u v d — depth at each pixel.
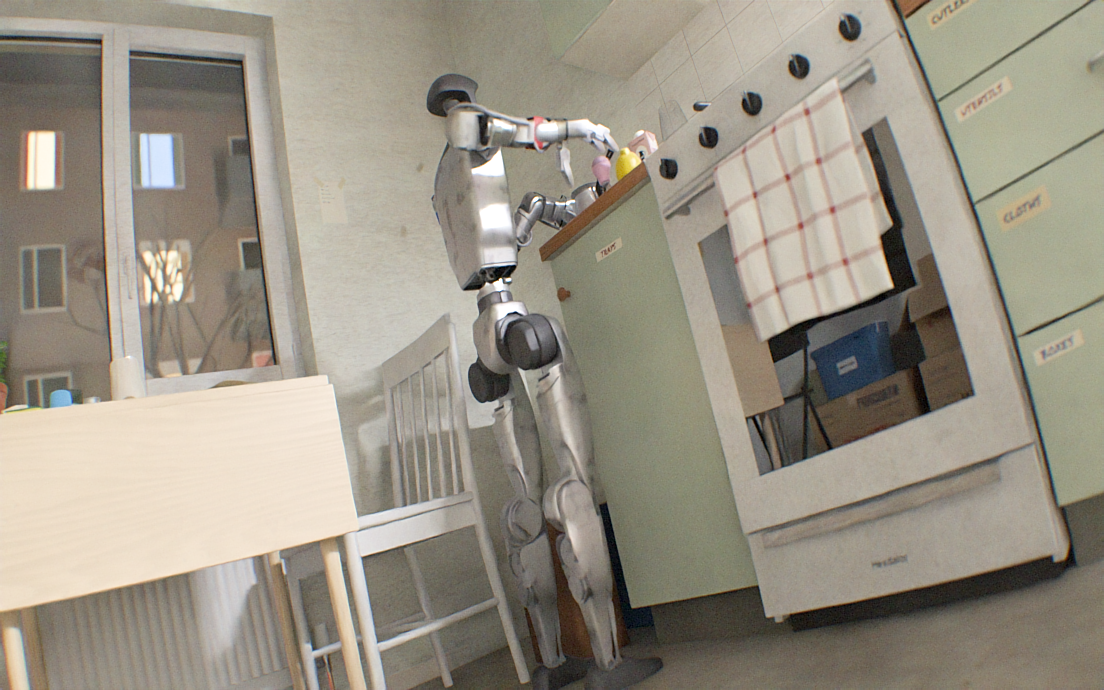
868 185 1.014
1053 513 0.866
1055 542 0.839
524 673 1.699
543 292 2.645
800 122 1.064
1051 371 0.857
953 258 0.942
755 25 1.823
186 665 1.620
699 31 1.977
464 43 2.963
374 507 2.196
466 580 2.334
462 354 2.600
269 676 1.755
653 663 1.387
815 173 1.051
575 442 1.433
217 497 1.237
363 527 1.490
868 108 1.031
